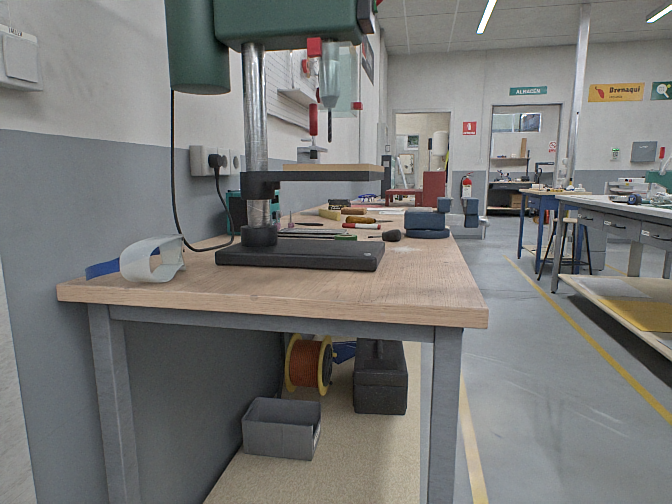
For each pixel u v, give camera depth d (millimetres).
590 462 1626
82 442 813
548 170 11279
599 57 6404
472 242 6910
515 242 6902
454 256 959
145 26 952
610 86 6439
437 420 660
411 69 6958
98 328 756
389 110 7141
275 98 1734
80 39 775
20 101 664
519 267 5043
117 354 776
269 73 1657
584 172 6724
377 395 1607
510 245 6611
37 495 719
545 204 4587
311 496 1214
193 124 1165
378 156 5792
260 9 800
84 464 820
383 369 1605
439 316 599
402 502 1191
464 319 593
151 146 988
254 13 803
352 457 1381
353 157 3880
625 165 6593
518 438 1774
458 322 595
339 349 2224
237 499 1203
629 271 3806
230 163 1305
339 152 3220
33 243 695
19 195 668
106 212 854
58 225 742
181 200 1120
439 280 742
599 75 6446
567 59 6492
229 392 1452
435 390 652
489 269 4939
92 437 838
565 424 1873
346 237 1128
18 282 671
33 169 690
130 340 939
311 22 786
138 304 695
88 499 833
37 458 717
